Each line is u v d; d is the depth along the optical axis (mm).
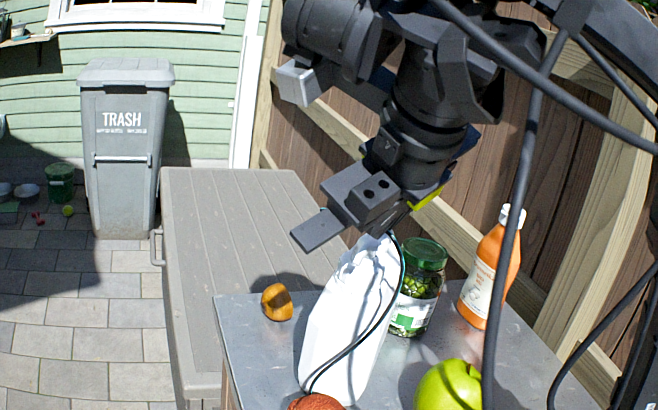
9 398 1222
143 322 1847
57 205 2562
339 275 491
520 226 681
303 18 280
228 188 1759
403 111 301
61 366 1492
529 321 895
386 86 320
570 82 824
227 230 1476
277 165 2815
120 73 1948
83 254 2182
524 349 702
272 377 584
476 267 735
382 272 486
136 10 2494
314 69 316
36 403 1272
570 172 844
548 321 782
